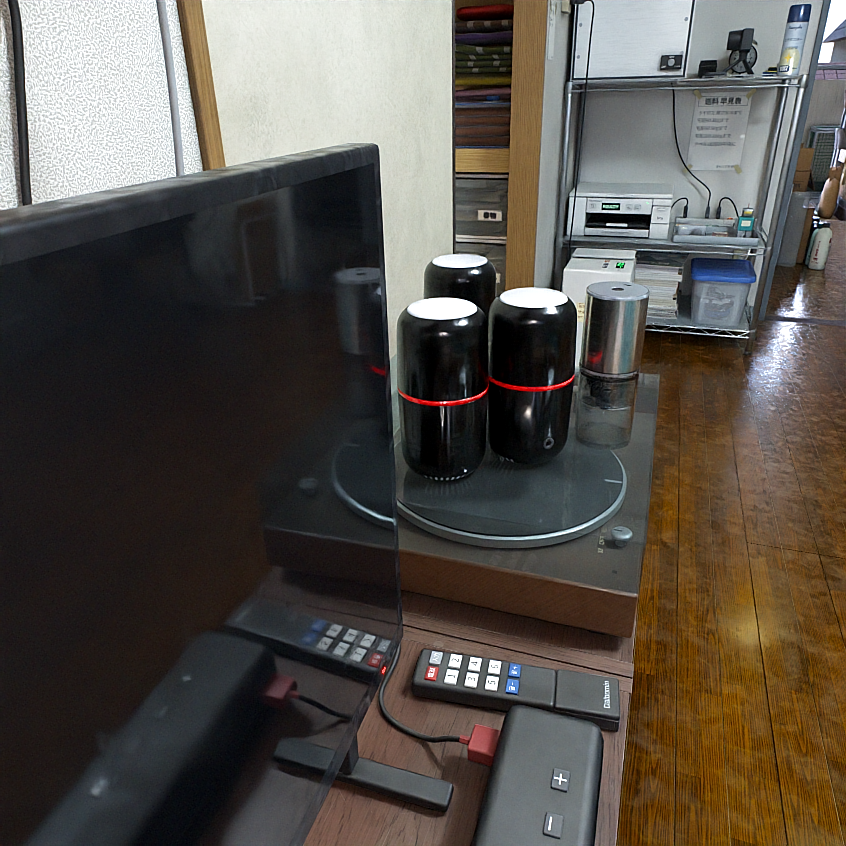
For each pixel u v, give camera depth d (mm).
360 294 438
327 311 395
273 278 333
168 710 293
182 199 262
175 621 290
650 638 1313
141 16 533
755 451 1962
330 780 492
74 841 247
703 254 2988
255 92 721
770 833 968
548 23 2056
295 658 410
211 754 331
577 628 709
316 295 379
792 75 2240
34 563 215
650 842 961
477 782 555
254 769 376
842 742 1098
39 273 204
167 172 583
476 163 2348
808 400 2262
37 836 230
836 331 2868
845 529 1614
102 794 259
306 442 389
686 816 994
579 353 2443
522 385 688
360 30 932
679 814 997
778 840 959
